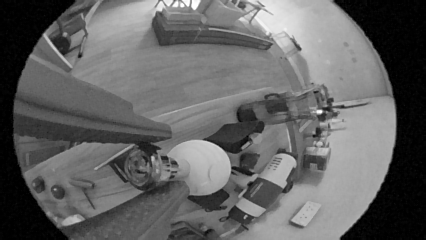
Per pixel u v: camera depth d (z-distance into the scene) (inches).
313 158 16.91
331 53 40.16
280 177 5.47
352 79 33.80
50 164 4.14
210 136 11.37
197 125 11.38
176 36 36.03
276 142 15.93
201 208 9.89
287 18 49.67
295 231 6.93
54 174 4.15
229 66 50.90
